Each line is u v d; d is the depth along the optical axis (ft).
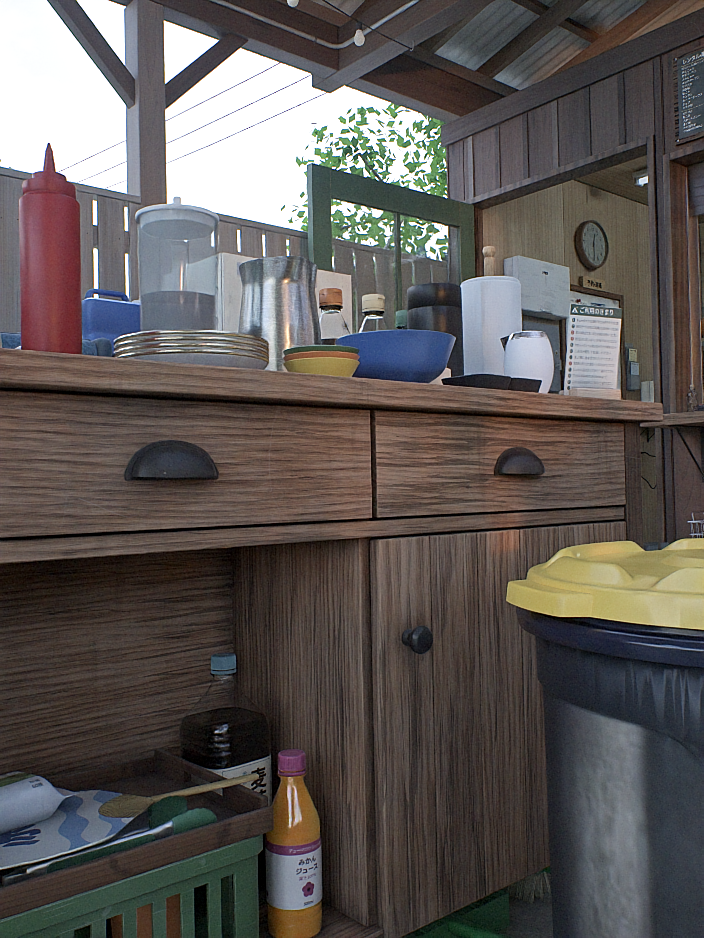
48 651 3.599
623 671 2.429
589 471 4.362
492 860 3.817
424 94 14.701
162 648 3.932
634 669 2.400
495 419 3.913
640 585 2.455
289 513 3.168
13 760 3.496
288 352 3.379
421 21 12.133
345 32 13.382
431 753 3.596
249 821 3.098
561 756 2.737
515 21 15.190
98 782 3.632
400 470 3.529
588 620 2.532
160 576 3.935
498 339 4.979
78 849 2.745
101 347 3.582
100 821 3.008
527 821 3.979
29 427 2.571
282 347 3.975
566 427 4.250
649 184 11.914
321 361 3.307
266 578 3.952
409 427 3.568
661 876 2.370
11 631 3.505
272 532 3.137
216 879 3.028
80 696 3.681
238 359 3.026
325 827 3.632
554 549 4.162
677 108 11.574
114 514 2.734
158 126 11.452
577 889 2.659
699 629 2.268
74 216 2.717
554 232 16.256
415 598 3.563
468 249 14.242
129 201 11.098
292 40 12.935
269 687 3.937
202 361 2.966
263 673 3.973
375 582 3.456
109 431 2.731
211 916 3.011
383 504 3.464
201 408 2.945
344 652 3.534
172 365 2.773
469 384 3.908
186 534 2.913
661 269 11.819
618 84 12.312
